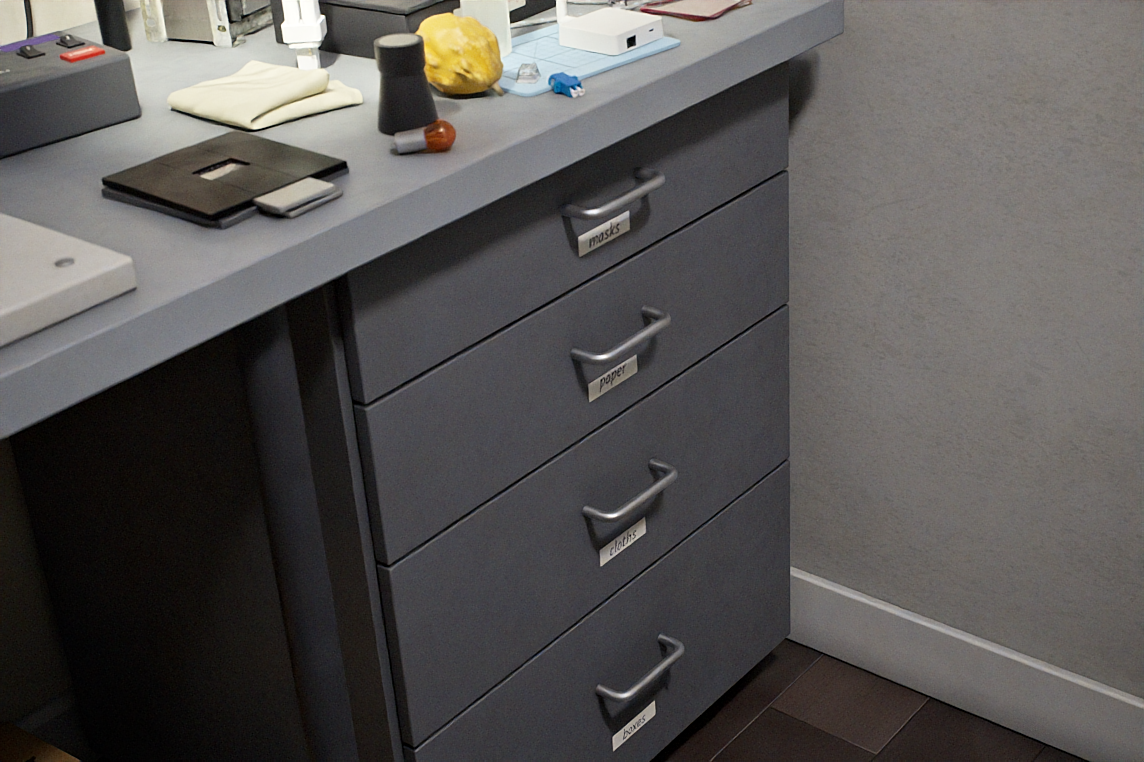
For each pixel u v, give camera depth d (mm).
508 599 1438
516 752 1509
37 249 1037
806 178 1697
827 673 1912
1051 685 1740
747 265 1604
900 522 1802
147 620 1595
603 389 1468
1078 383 1587
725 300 1589
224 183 1151
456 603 1381
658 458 1568
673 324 1529
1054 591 1705
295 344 1244
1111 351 1550
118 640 1656
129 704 1701
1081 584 1680
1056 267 1551
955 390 1684
